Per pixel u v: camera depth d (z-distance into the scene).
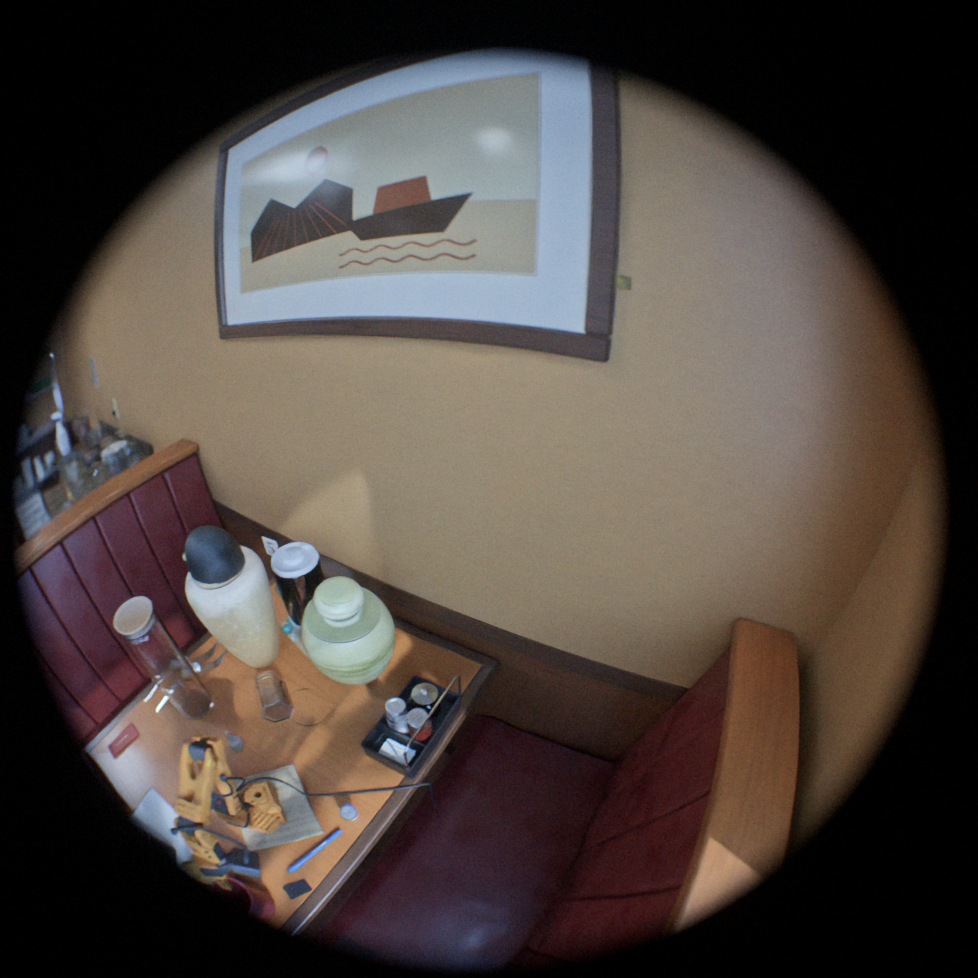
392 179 0.486
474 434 0.676
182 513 1.154
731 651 0.558
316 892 0.427
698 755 0.497
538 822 0.814
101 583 0.871
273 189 0.568
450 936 0.531
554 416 0.598
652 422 0.534
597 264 0.440
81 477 1.326
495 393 0.622
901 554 0.345
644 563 0.646
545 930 0.485
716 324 0.426
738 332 0.416
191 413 1.100
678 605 0.652
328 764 0.668
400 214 0.517
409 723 0.686
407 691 0.803
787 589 0.536
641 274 0.439
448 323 0.572
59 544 0.725
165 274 0.859
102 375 1.540
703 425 0.500
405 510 0.835
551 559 0.729
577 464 0.619
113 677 0.887
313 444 0.871
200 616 0.684
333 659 0.729
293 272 0.655
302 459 0.915
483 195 0.455
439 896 0.628
